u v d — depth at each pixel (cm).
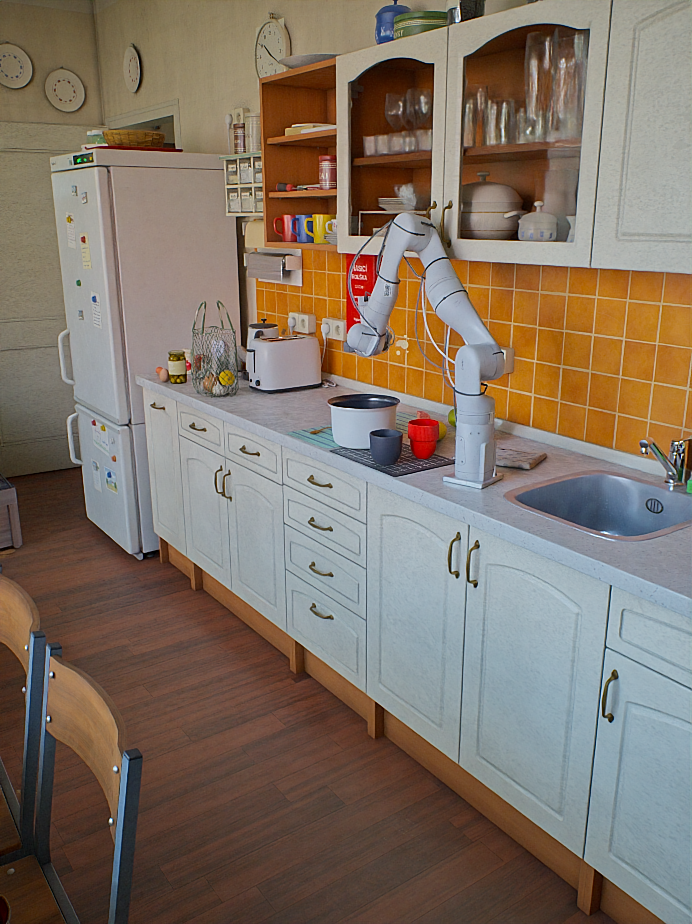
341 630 245.2
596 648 164.3
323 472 237.8
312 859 198.6
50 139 453.7
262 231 337.3
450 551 192.2
